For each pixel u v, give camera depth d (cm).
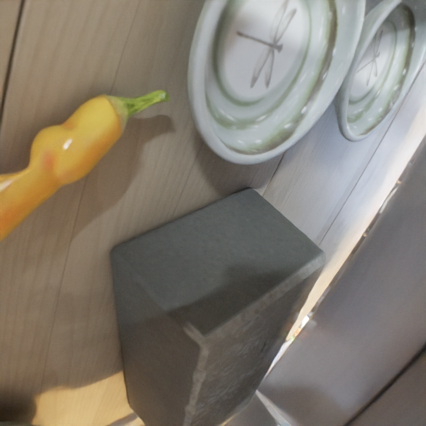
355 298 32.2
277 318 17.3
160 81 12.7
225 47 12.6
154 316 15.4
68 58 10.0
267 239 17.7
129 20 10.5
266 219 18.8
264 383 40.0
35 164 9.6
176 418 20.3
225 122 14.5
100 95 11.5
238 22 12.3
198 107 11.5
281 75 15.7
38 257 13.7
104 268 16.8
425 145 27.1
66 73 10.2
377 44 19.8
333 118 23.3
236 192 20.3
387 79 22.9
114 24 10.3
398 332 29.7
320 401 35.3
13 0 8.0
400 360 29.6
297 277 16.4
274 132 16.6
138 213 16.2
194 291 14.9
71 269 15.3
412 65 22.2
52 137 9.9
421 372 22.1
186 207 18.3
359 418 31.0
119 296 17.6
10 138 10.2
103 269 16.8
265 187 22.6
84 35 9.9
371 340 31.4
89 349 20.1
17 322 14.9
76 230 14.3
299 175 24.9
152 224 17.3
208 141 12.8
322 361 34.9
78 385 21.7
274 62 14.9
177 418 20.2
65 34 9.5
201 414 19.7
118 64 11.2
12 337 15.2
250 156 15.2
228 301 14.7
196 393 16.5
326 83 16.6
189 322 13.8
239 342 15.5
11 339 15.2
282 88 16.2
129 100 11.3
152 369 19.1
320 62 16.2
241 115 15.3
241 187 20.7
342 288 33.0
